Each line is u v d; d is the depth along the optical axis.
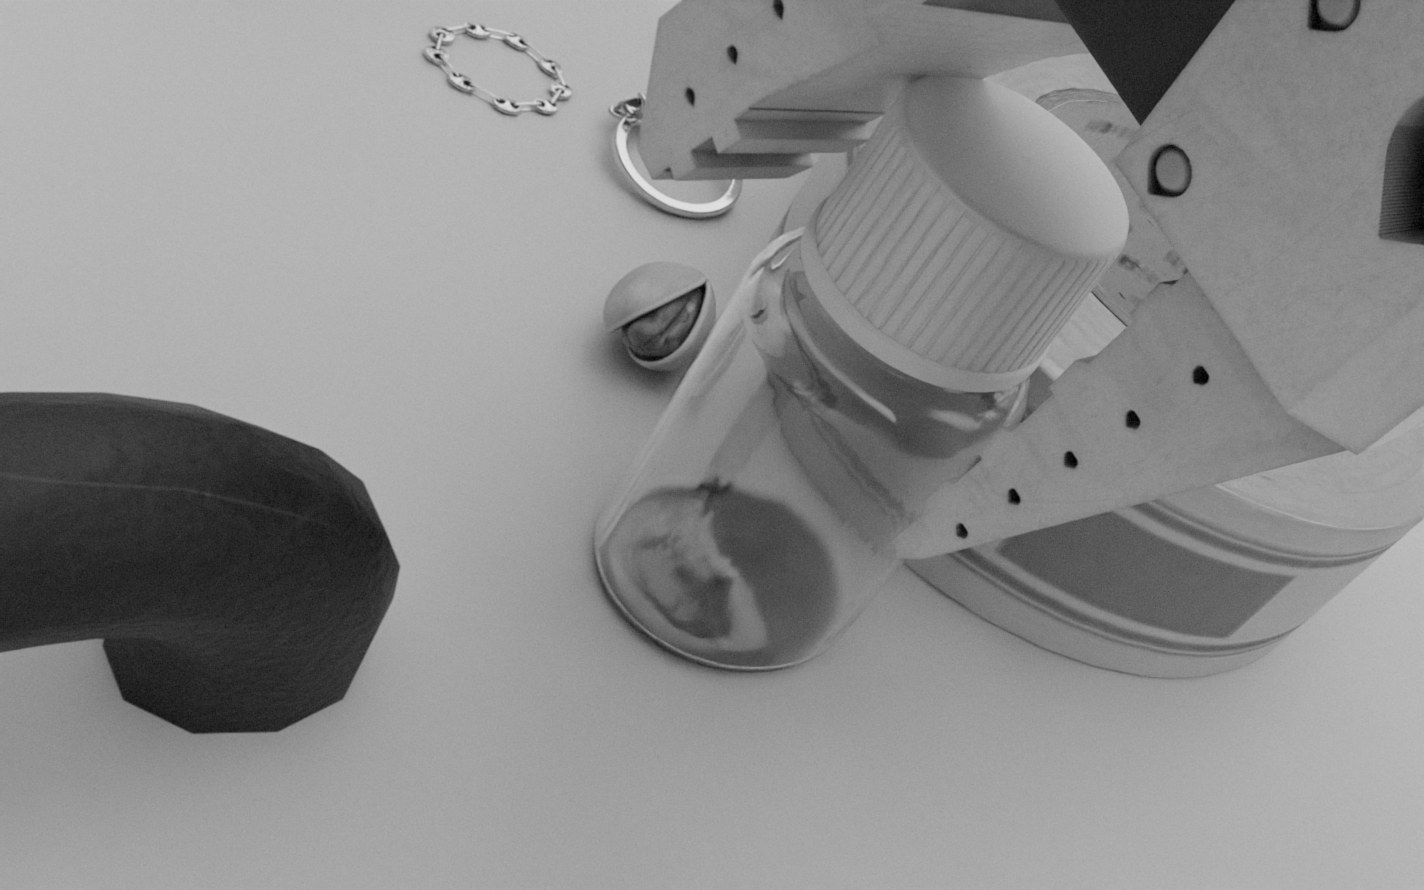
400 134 0.194
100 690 0.129
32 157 0.156
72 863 0.120
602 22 0.239
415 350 0.174
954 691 0.198
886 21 0.118
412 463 0.164
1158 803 0.211
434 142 0.197
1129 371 0.122
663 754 0.162
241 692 0.129
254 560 0.116
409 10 0.210
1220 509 0.197
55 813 0.121
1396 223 0.102
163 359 0.152
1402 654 0.284
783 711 0.177
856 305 0.141
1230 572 0.209
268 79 0.184
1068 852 0.194
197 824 0.127
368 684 0.145
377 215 0.183
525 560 0.166
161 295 0.156
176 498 0.110
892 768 0.183
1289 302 0.104
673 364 0.193
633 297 0.187
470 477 0.168
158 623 0.113
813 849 0.168
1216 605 0.215
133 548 0.107
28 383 0.141
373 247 0.179
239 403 0.155
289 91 0.186
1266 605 0.222
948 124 0.139
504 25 0.222
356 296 0.173
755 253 0.228
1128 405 0.123
